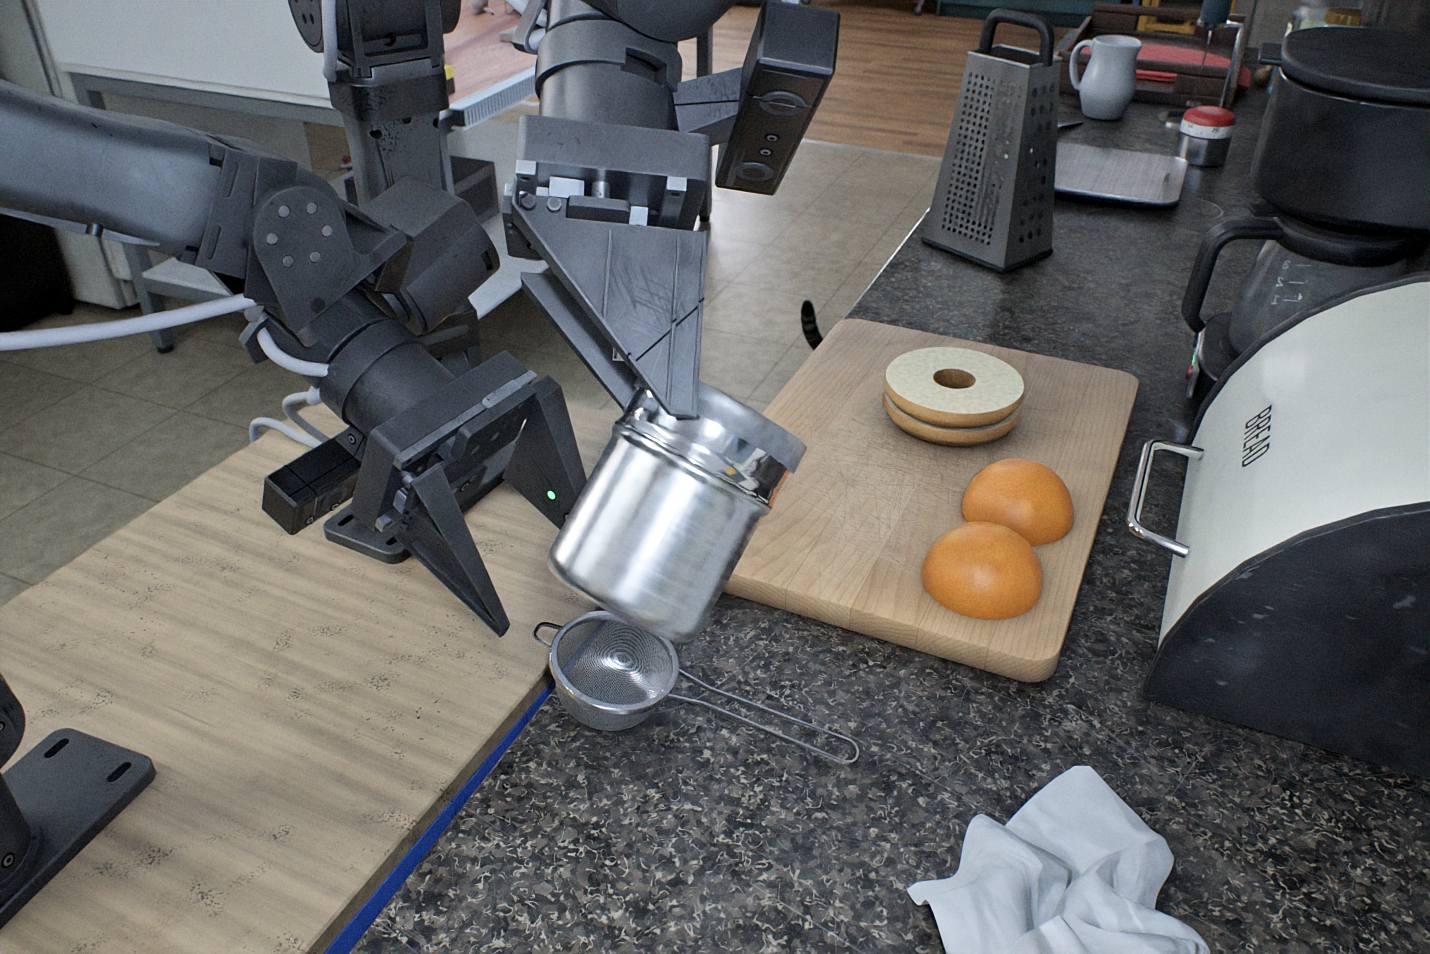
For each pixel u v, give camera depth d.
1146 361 0.982
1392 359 0.658
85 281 3.095
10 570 2.189
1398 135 0.724
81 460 2.513
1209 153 1.396
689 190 0.431
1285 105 0.770
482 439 0.586
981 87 1.132
